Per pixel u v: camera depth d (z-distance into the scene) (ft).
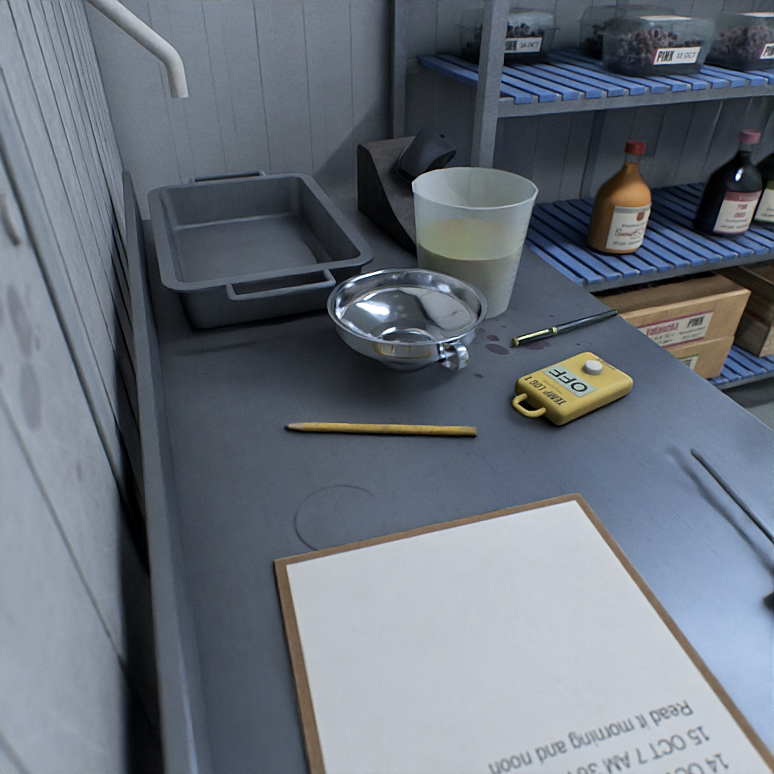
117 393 1.642
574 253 4.743
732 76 3.954
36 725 0.579
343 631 1.212
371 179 2.852
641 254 4.738
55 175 1.386
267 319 2.215
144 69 4.028
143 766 1.011
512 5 4.605
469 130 5.036
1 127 0.907
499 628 1.219
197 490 1.536
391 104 4.626
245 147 4.514
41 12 1.742
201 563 1.359
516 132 5.195
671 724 1.074
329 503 1.504
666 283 5.663
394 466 1.610
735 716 1.088
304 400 1.834
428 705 1.097
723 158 6.129
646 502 1.515
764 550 1.399
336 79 4.469
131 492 1.423
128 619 1.145
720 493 1.541
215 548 1.392
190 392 1.861
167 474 1.350
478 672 1.147
